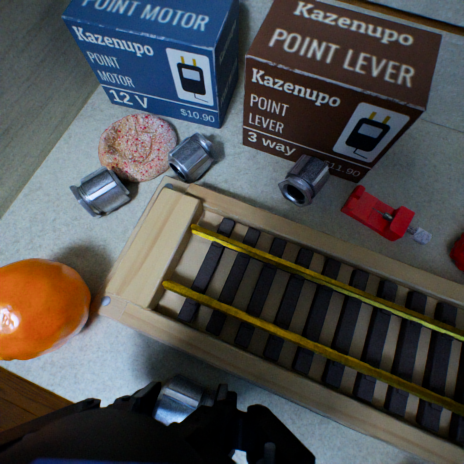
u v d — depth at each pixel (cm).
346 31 17.8
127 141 24.8
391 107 16.6
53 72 23.2
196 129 26.7
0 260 22.5
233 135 26.5
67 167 25.2
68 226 23.4
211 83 21.5
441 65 22.2
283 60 17.0
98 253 22.7
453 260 22.9
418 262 22.8
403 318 19.9
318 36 17.7
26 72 21.2
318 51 17.3
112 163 24.0
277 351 18.7
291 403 19.5
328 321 20.1
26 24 19.9
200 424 11.3
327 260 20.8
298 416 19.3
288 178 21.8
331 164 23.8
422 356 19.5
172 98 24.3
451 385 18.9
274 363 19.0
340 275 21.2
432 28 20.8
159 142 24.4
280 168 25.4
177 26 19.2
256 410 14.2
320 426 19.1
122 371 20.0
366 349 19.0
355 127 19.1
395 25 18.1
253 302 19.7
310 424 19.1
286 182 22.1
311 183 21.5
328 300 19.8
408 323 19.4
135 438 6.4
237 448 13.8
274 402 19.5
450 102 24.6
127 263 19.1
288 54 17.2
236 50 24.7
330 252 20.6
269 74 17.7
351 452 18.7
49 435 6.2
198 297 18.8
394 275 20.0
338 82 16.5
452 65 21.9
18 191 24.3
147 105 26.1
